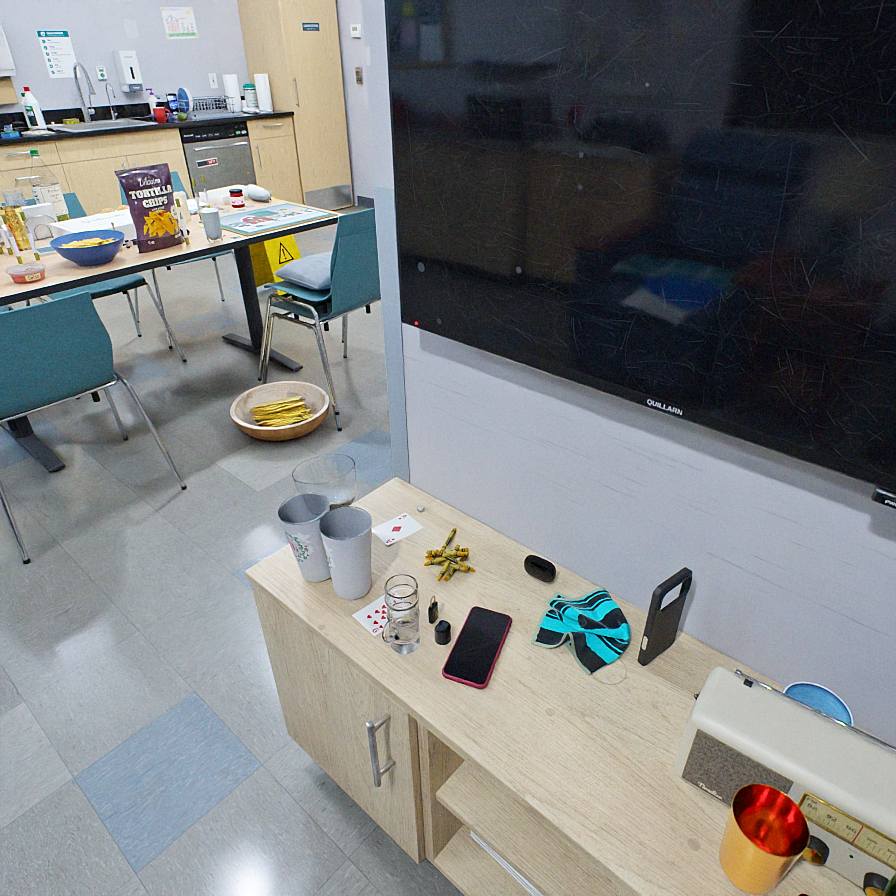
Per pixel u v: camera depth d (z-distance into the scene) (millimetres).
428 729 928
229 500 2337
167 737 1543
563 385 1008
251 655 1747
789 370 694
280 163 5637
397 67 875
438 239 955
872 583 808
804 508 827
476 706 936
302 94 5577
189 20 5232
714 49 617
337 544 1033
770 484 844
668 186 699
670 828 790
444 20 798
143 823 1374
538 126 772
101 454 2604
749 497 873
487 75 789
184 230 2526
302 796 1420
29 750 1518
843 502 790
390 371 1285
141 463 2547
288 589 1138
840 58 557
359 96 5851
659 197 711
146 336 3643
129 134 4643
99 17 4763
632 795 824
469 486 1273
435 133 878
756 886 704
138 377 3199
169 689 1658
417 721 995
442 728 906
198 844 1337
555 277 845
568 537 1144
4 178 4175
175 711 1603
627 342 813
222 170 5255
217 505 2313
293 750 1513
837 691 907
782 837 727
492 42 767
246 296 3211
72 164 4439
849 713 824
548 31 717
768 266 665
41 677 1692
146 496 2362
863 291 617
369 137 5978
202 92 5509
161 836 1351
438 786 1099
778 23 575
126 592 1951
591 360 862
